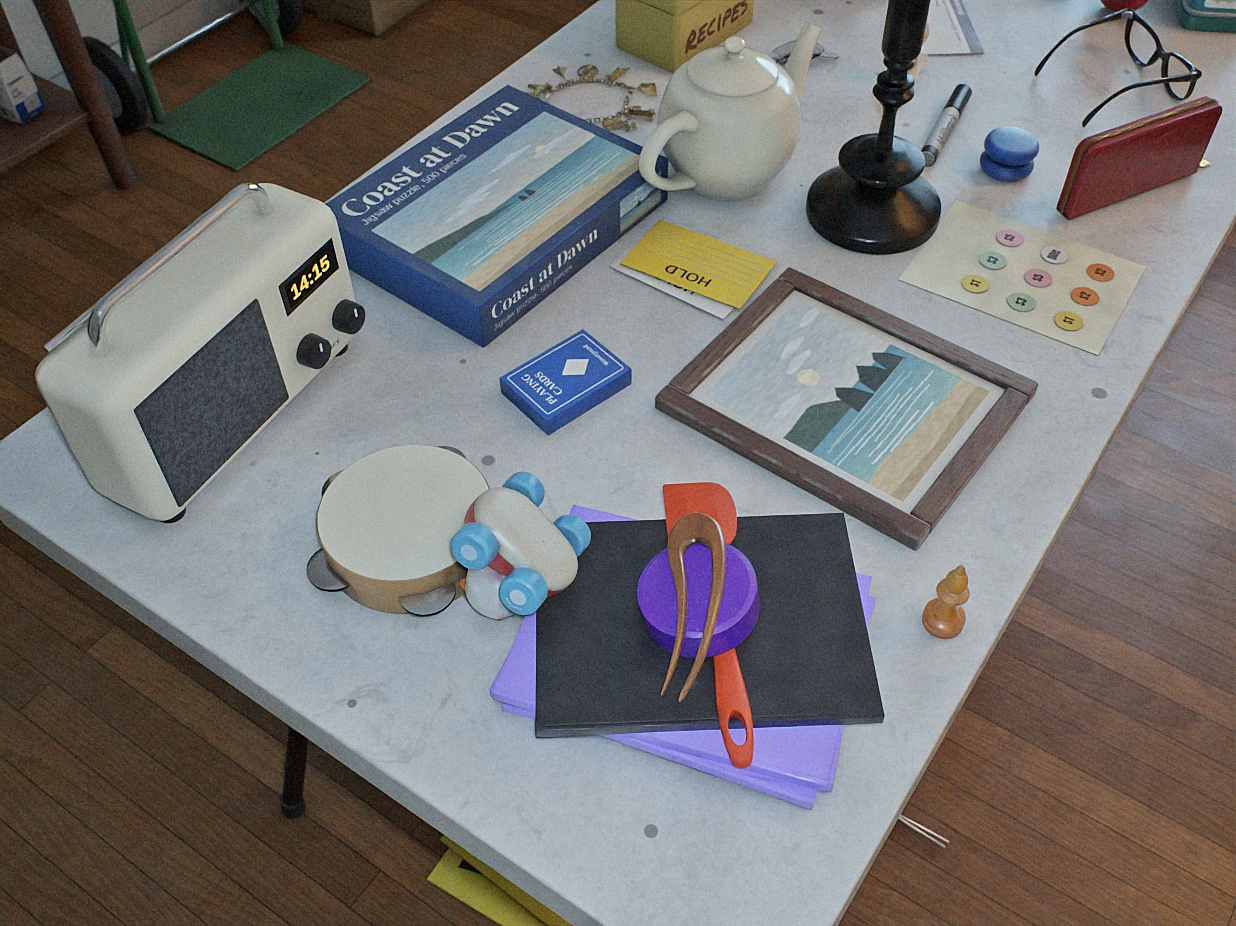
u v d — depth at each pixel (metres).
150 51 2.706
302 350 0.970
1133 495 1.900
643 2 1.327
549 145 1.176
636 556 0.871
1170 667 1.698
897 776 0.798
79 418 0.840
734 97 1.111
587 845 0.769
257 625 0.878
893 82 1.065
